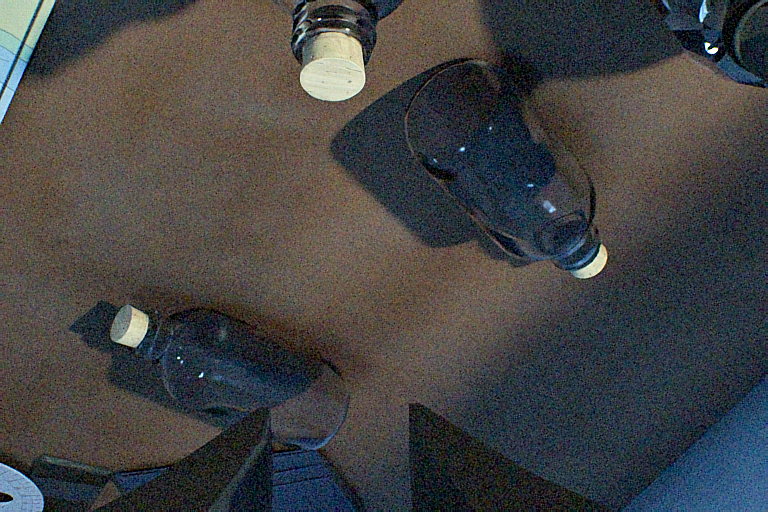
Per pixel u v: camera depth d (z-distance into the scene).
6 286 0.634
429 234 0.599
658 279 0.622
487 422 0.721
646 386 0.692
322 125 0.546
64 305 0.645
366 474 0.766
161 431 0.733
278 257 0.613
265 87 0.530
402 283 0.627
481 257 0.611
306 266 0.618
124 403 0.712
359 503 0.788
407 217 0.590
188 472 0.196
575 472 0.762
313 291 0.633
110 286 0.632
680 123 0.542
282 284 0.629
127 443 0.744
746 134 0.546
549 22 0.502
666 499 0.786
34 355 0.678
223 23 0.504
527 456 0.748
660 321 0.648
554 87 0.528
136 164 0.566
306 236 0.602
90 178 0.573
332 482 0.756
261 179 0.572
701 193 0.575
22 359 0.681
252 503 0.207
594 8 0.496
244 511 0.202
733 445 0.731
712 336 0.657
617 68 0.519
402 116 0.542
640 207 0.583
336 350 0.670
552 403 0.706
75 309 0.647
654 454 0.745
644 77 0.523
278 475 0.754
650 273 0.619
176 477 0.194
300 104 0.537
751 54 0.410
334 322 0.652
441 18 0.501
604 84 0.526
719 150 0.554
